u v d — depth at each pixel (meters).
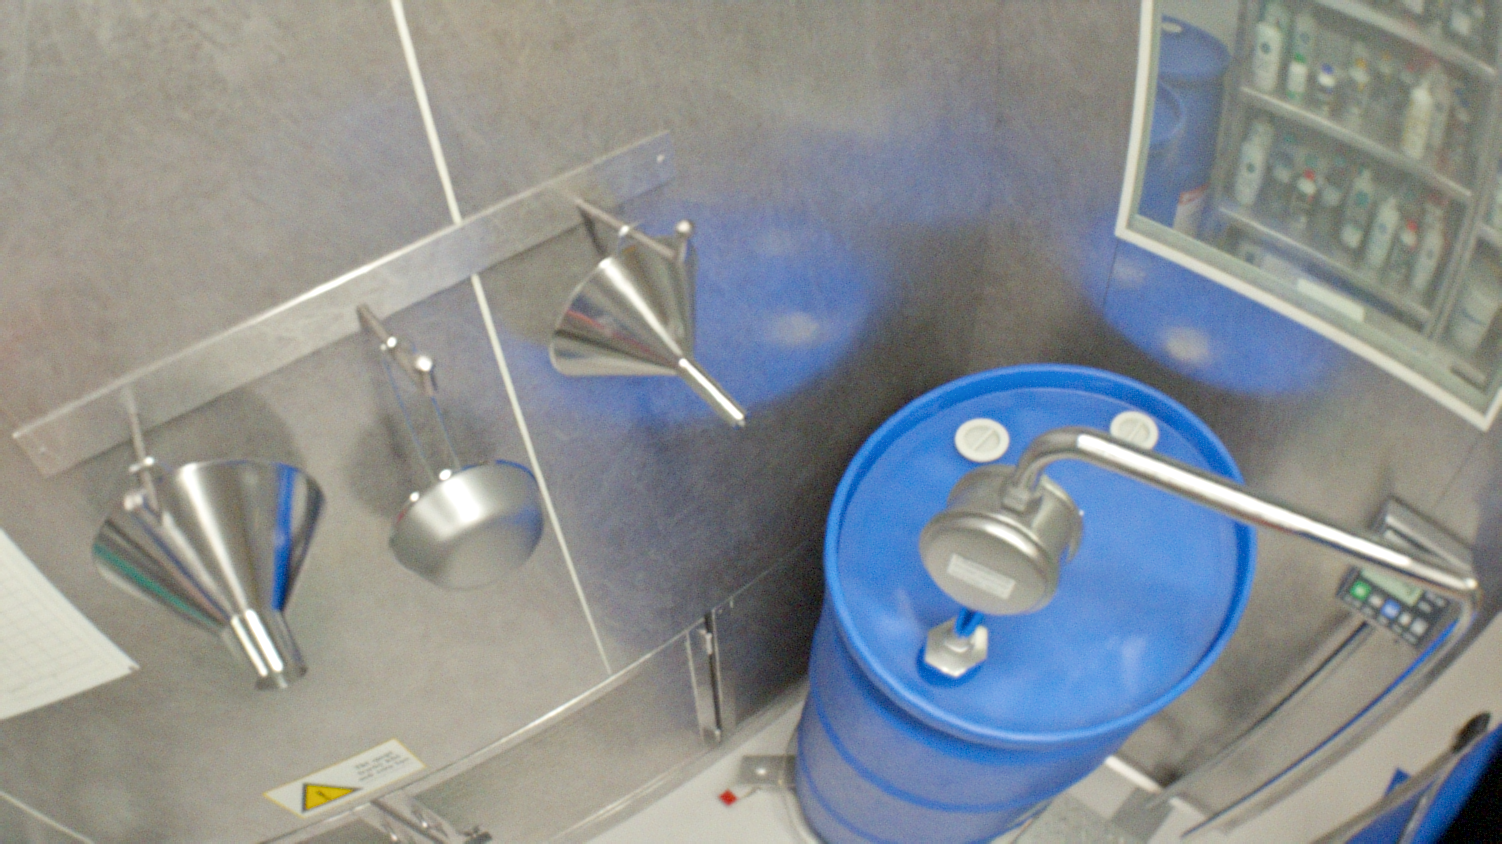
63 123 0.410
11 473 0.450
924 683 0.653
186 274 0.489
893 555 0.812
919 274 0.998
